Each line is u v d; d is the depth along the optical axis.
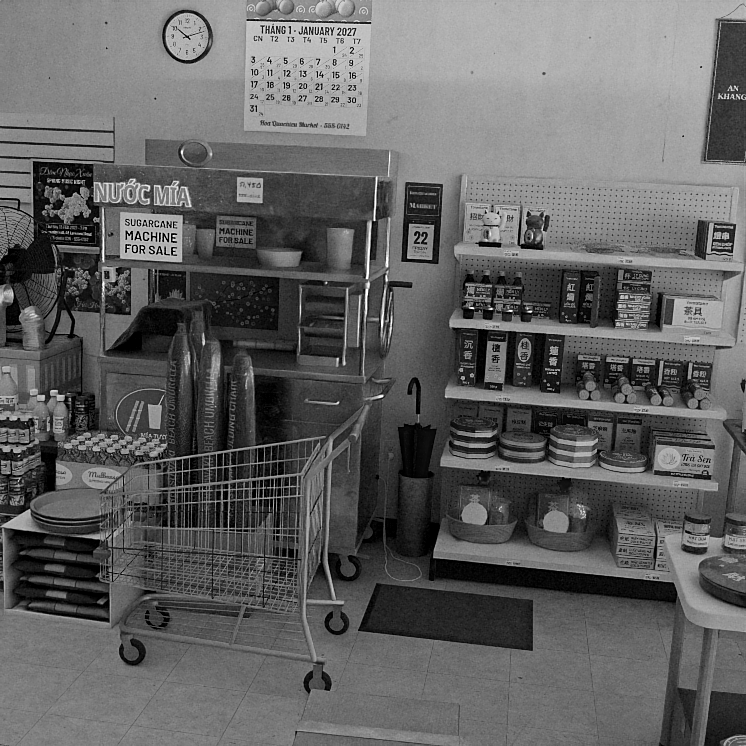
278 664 3.810
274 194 4.266
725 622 2.697
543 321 4.564
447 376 5.001
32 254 5.002
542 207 4.595
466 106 4.751
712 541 3.244
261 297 5.072
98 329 5.243
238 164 4.626
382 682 3.714
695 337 4.347
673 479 4.476
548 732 3.430
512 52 4.675
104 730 3.311
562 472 4.547
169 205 4.336
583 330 4.418
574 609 4.427
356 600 4.412
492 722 3.476
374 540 5.140
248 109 4.910
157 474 3.986
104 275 4.428
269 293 5.062
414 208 4.869
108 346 5.251
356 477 4.441
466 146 4.785
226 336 5.141
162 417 4.532
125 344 4.845
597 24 4.595
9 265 5.035
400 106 4.799
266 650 3.606
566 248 4.641
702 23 4.526
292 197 4.257
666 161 4.657
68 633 3.974
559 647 4.060
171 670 3.725
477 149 4.779
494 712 3.542
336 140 4.875
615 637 4.172
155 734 3.303
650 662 3.968
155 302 5.164
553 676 3.820
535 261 4.771
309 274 4.321
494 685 3.731
